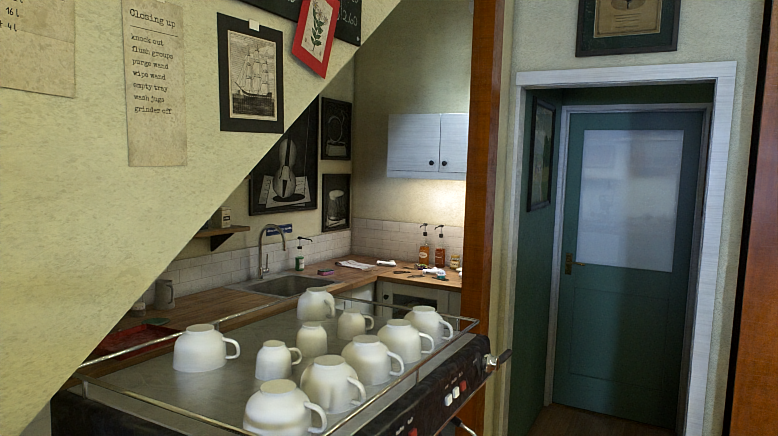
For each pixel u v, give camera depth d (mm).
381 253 4225
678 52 2221
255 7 989
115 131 763
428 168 3628
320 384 762
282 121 1077
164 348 2106
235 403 784
